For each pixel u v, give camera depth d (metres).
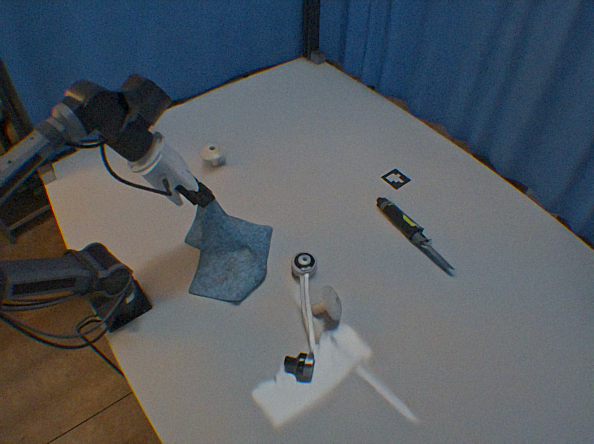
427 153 1.025
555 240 0.843
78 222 0.871
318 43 1.301
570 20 0.634
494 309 0.735
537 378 0.640
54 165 1.001
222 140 1.052
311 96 1.187
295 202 0.911
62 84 0.905
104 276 0.599
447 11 0.864
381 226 0.868
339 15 1.203
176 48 1.062
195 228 0.815
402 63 1.094
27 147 0.423
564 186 0.829
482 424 0.595
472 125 1.017
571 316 0.717
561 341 0.684
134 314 0.722
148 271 0.790
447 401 0.625
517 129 0.873
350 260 0.811
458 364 0.667
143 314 0.728
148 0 0.925
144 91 0.526
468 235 0.853
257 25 1.185
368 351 0.688
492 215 0.890
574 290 0.756
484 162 1.467
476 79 0.915
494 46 0.835
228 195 0.924
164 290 0.763
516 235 0.853
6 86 0.759
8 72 0.788
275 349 0.690
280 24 1.215
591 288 0.757
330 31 1.261
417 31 0.999
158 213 0.889
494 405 0.615
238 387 0.645
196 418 0.609
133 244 0.833
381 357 0.680
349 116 1.123
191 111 1.141
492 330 0.707
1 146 1.616
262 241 0.822
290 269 0.797
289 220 0.877
